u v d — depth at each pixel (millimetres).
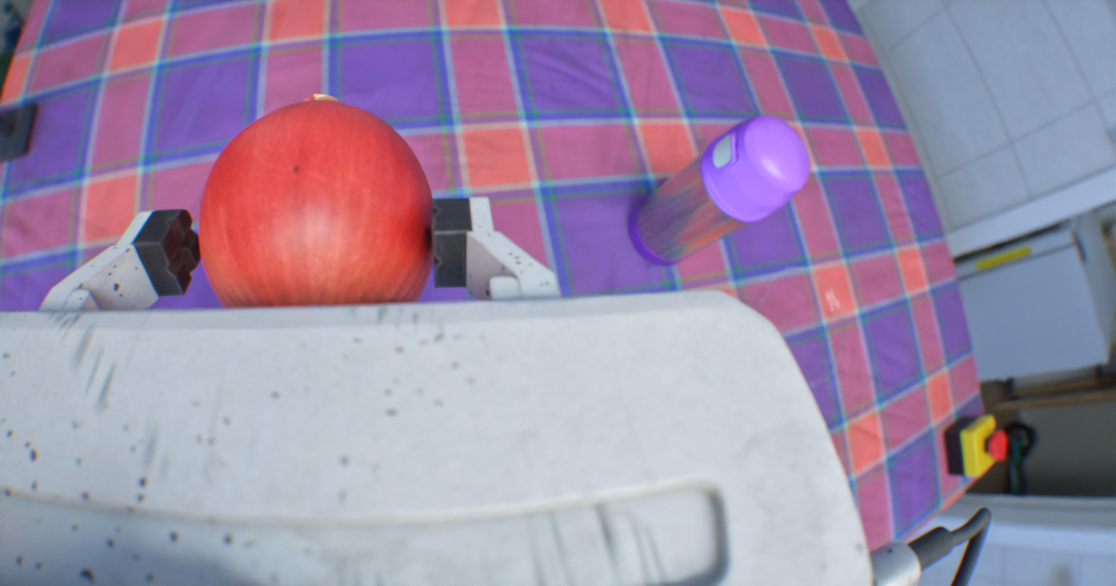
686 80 541
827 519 58
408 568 51
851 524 58
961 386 572
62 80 332
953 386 566
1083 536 645
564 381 73
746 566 53
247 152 102
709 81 552
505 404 68
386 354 72
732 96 557
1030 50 746
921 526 492
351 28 439
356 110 123
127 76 358
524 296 96
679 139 514
